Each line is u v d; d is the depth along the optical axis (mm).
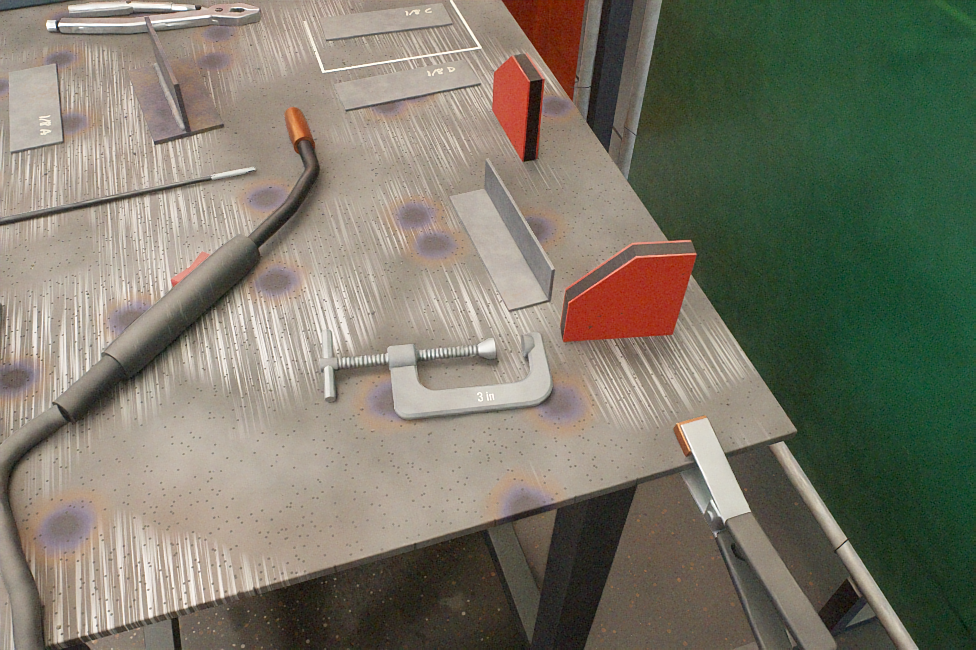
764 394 645
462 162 821
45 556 540
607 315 655
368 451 601
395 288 707
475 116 872
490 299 702
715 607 1465
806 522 1579
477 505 576
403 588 1472
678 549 1536
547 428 619
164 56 823
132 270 712
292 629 1417
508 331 680
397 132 850
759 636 560
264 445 602
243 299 694
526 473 593
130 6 983
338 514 568
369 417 621
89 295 692
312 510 569
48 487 573
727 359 667
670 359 666
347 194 785
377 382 642
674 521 1574
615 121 2404
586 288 634
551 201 786
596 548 842
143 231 744
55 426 590
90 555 542
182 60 918
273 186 789
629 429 621
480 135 850
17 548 521
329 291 703
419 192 789
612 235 758
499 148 837
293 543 553
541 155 832
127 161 808
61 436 601
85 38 953
